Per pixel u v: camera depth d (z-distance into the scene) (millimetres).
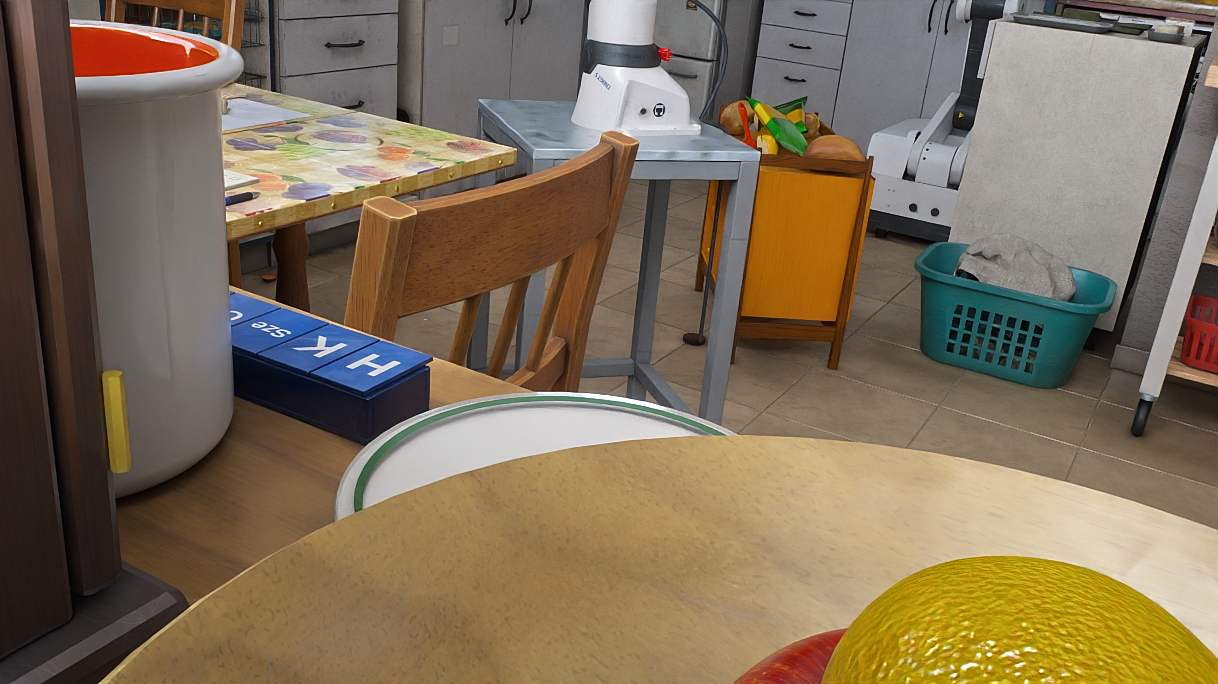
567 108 1943
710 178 1739
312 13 2936
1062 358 2785
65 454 235
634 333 2237
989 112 3066
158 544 335
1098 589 134
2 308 212
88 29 385
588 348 2814
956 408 2675
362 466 366
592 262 1097
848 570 263
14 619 233
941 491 264
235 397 431
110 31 386
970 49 4009
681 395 2599
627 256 3560
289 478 378
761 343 2957
